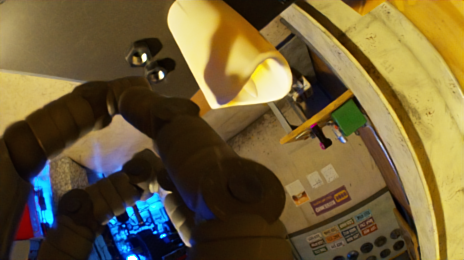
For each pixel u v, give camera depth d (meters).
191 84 0.300
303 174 2.697
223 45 0.110
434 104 0.249
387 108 0.283
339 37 0.423
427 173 0.252
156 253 2.431
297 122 2.816
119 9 0.124
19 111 0.530
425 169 0.258
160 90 0.270
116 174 0.062
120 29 0.144
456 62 0.130
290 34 1.453
